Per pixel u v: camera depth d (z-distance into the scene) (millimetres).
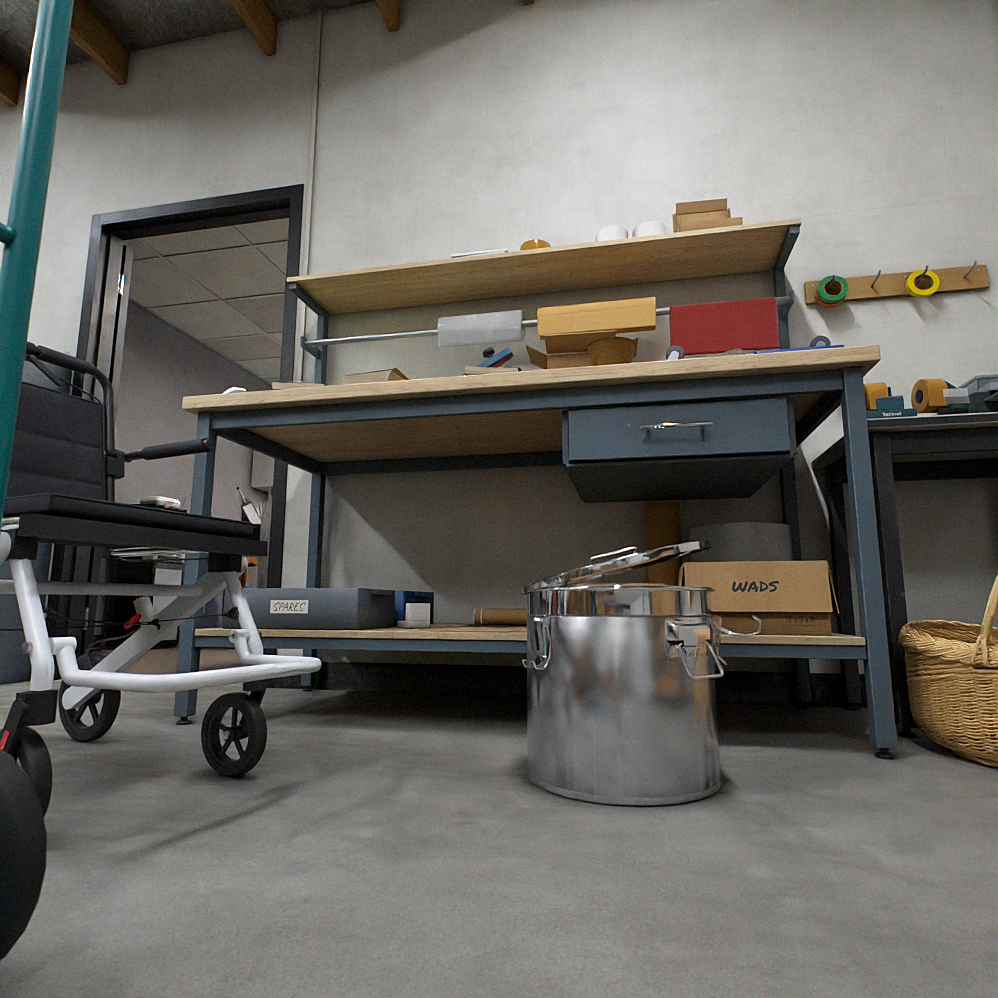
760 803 1018
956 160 2178
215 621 5587
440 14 2727
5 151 3149
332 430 1993
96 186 2986
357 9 2825
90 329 2857
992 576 1959
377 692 2283
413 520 2388
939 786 1117
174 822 923
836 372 1463
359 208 2658
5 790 518
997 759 1230
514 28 2637
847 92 2296
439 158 2614
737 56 2408
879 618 1355
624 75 2496
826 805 1009
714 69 2419
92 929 620
